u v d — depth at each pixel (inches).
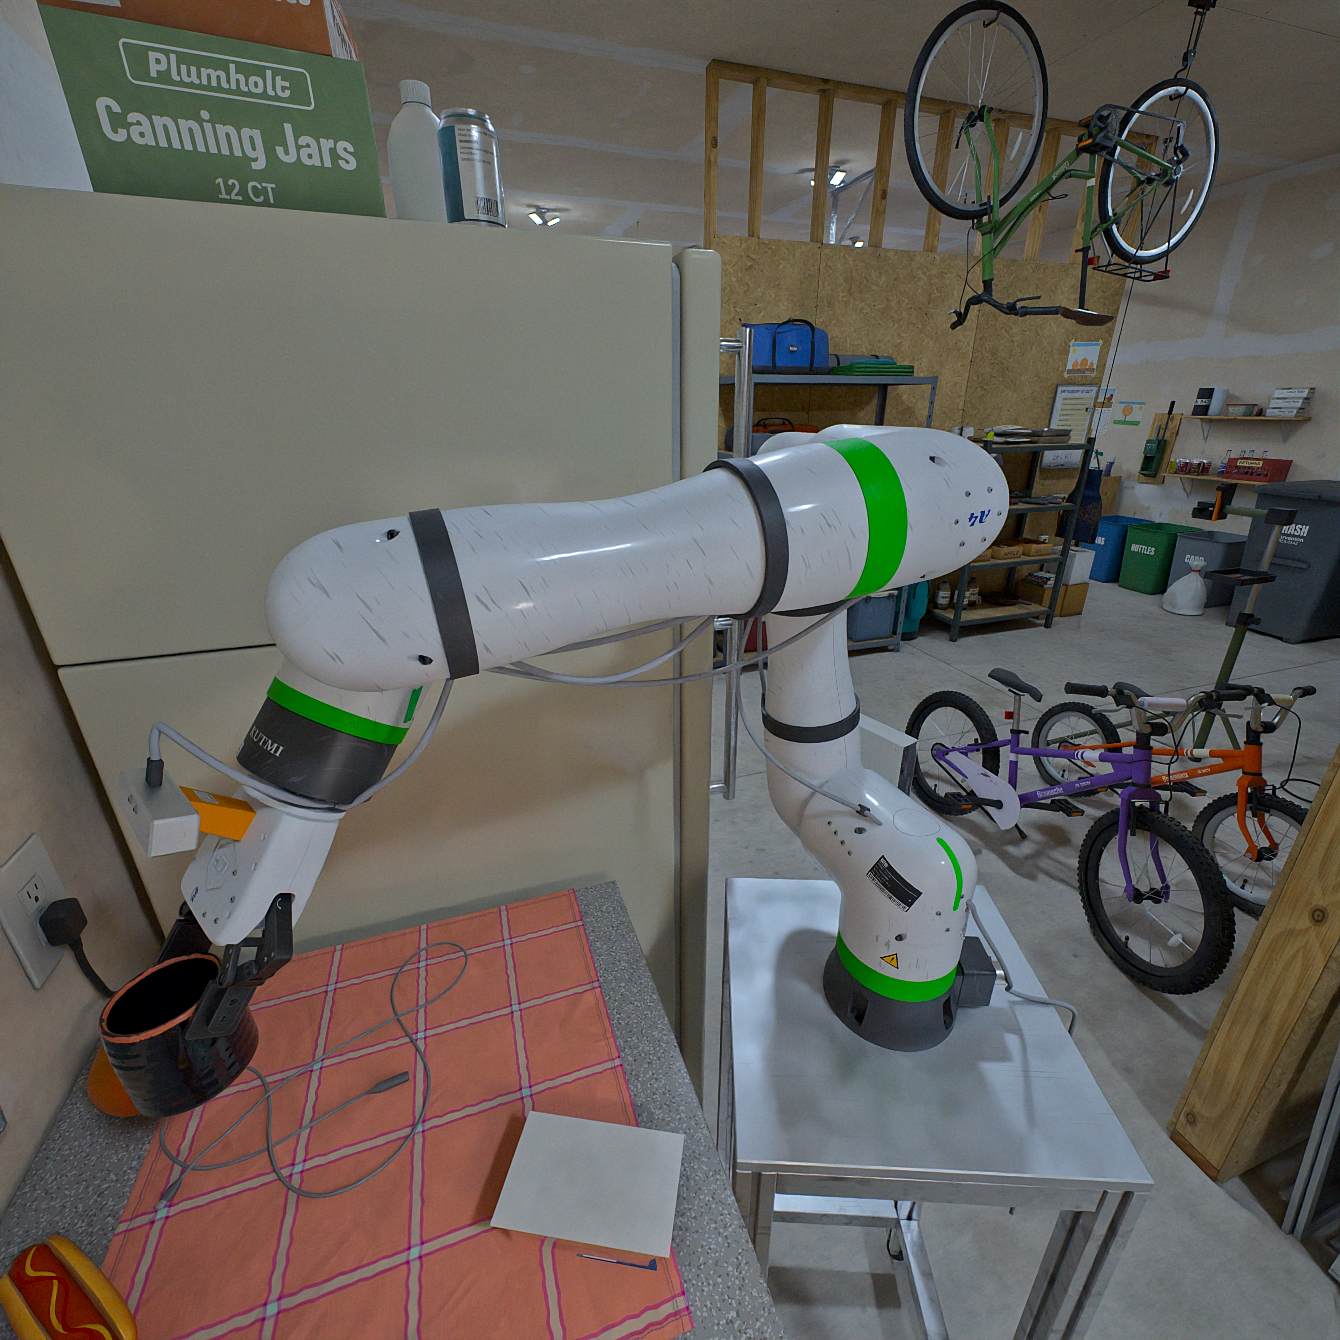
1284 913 47.31
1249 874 90.59
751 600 17.76
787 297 147.31
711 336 30.45
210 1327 19.68
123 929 32.09
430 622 14.13
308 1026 29.03
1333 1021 48.75
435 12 111.78
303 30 24.05
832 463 17.61
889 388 164.14
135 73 22.70
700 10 111.11
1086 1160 24.02
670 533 16.24
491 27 116.13
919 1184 24.14
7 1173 23.30
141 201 22.46
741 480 17.06
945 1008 28.94
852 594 19.29
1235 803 84.71
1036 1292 28.47
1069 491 196.80
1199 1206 53.35
